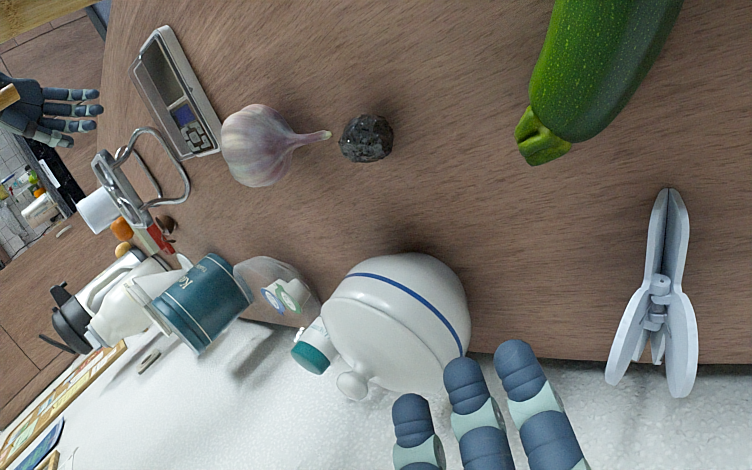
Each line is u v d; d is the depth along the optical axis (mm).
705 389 164
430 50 157
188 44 256
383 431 297
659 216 122
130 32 296
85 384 1048
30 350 1604
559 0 92
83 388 1041
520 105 150
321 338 304
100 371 1091
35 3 118
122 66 349
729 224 117
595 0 80
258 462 340
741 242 117
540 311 219
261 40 212
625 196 144
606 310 187
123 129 466
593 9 82
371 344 205
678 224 118
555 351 233
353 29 172
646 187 135
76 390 1062
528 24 125
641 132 124
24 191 1979
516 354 87
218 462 370
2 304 1535
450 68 158
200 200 438
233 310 514
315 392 398
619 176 140
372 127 181
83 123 332
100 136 569
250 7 199
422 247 249
